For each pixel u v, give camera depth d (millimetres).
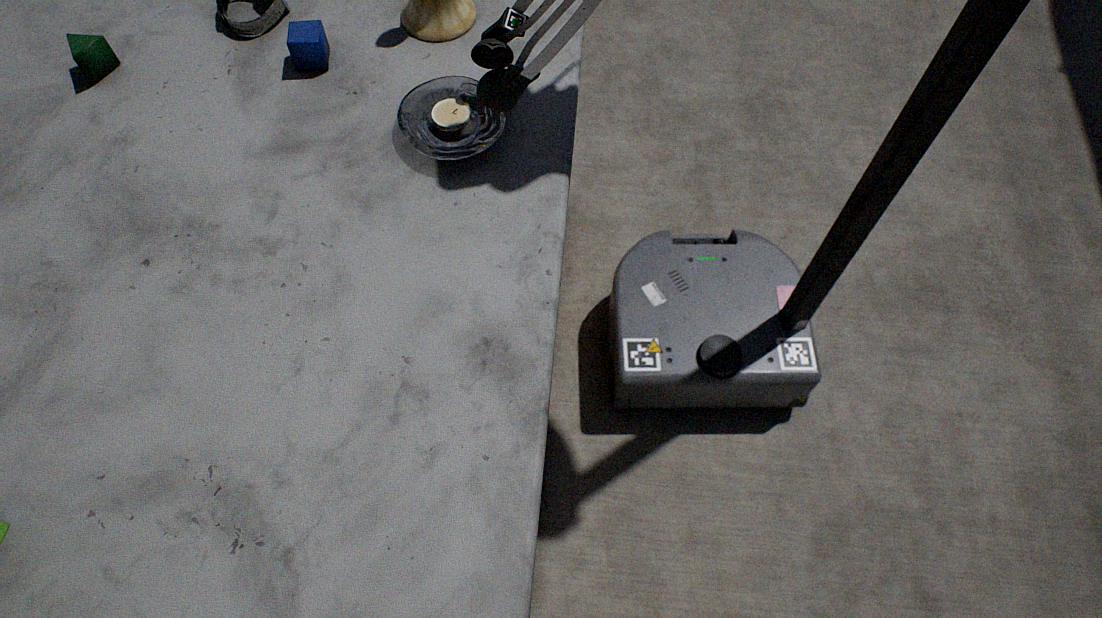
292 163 735
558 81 787
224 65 795
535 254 688
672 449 1365
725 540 1291
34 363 635
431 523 575
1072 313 1499
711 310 1317
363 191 720
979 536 1296
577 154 1679
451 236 696
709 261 1364
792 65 1809
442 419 614
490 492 586
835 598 1248
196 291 668
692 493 1328
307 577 556
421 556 564
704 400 1331
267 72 791
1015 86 1783
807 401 1410
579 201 1620
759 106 1748
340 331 650
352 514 578
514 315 659
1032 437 1379
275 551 565
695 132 1711
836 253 1086
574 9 837
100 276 675
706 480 1339
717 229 1588
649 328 1300
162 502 581
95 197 715
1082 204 1624
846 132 1713
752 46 1838
